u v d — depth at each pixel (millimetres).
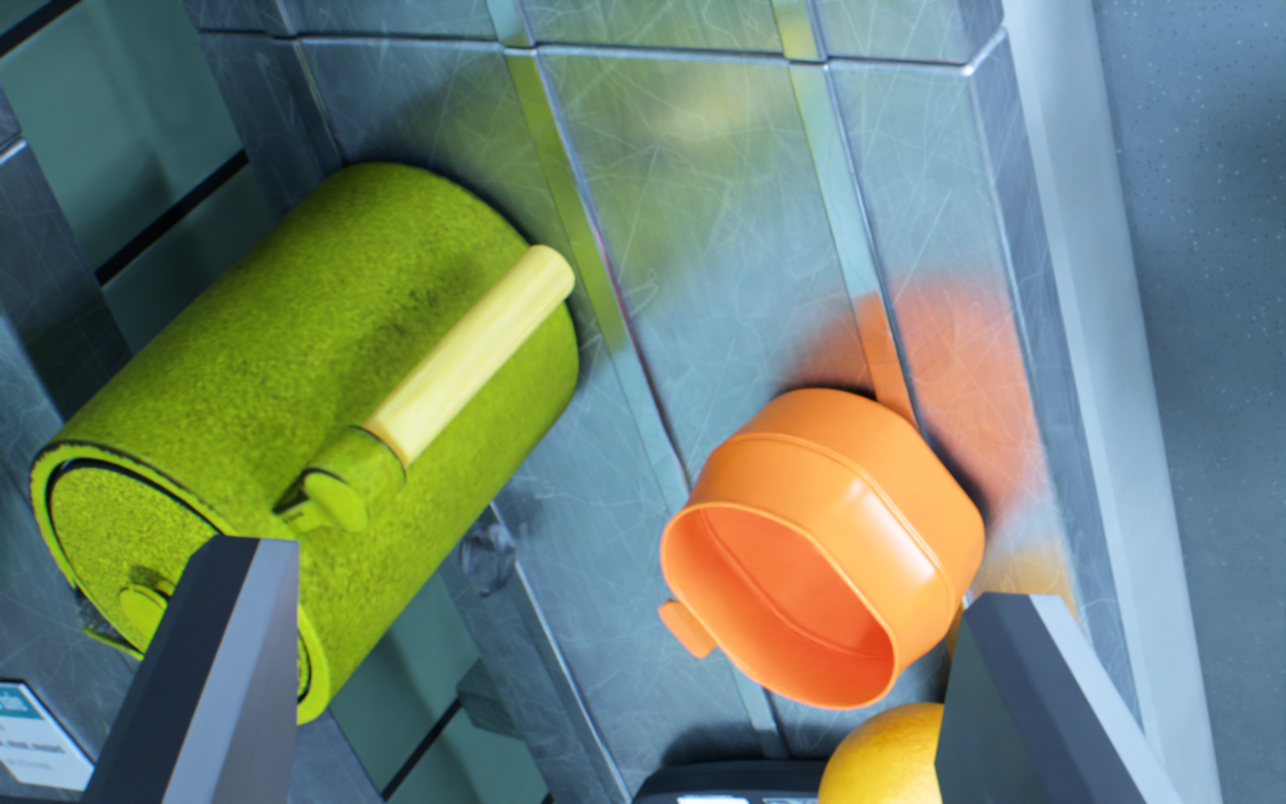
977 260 536
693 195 562
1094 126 1471
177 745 114
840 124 520
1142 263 1581
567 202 580
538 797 945
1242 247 1532
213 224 703
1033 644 159
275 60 594
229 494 492
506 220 601
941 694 676
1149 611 1726
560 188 577
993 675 156
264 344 524
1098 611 630
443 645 863
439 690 864
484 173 590
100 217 650
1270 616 1799
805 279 567
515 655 775
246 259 561
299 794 713
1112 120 1499
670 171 559
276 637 138
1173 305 1598
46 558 660
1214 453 1690
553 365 607
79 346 591
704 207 563
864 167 530
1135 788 137
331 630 516
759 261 569
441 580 857
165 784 109
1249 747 1938
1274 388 1616
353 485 477
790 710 720
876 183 532
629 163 563
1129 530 1653
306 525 496
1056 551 603
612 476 667
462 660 877
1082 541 610
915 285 552
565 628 746
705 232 570
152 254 675
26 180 562
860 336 570
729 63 523
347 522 488
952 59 495
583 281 601
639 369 618
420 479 547
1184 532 1769
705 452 638
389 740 834
